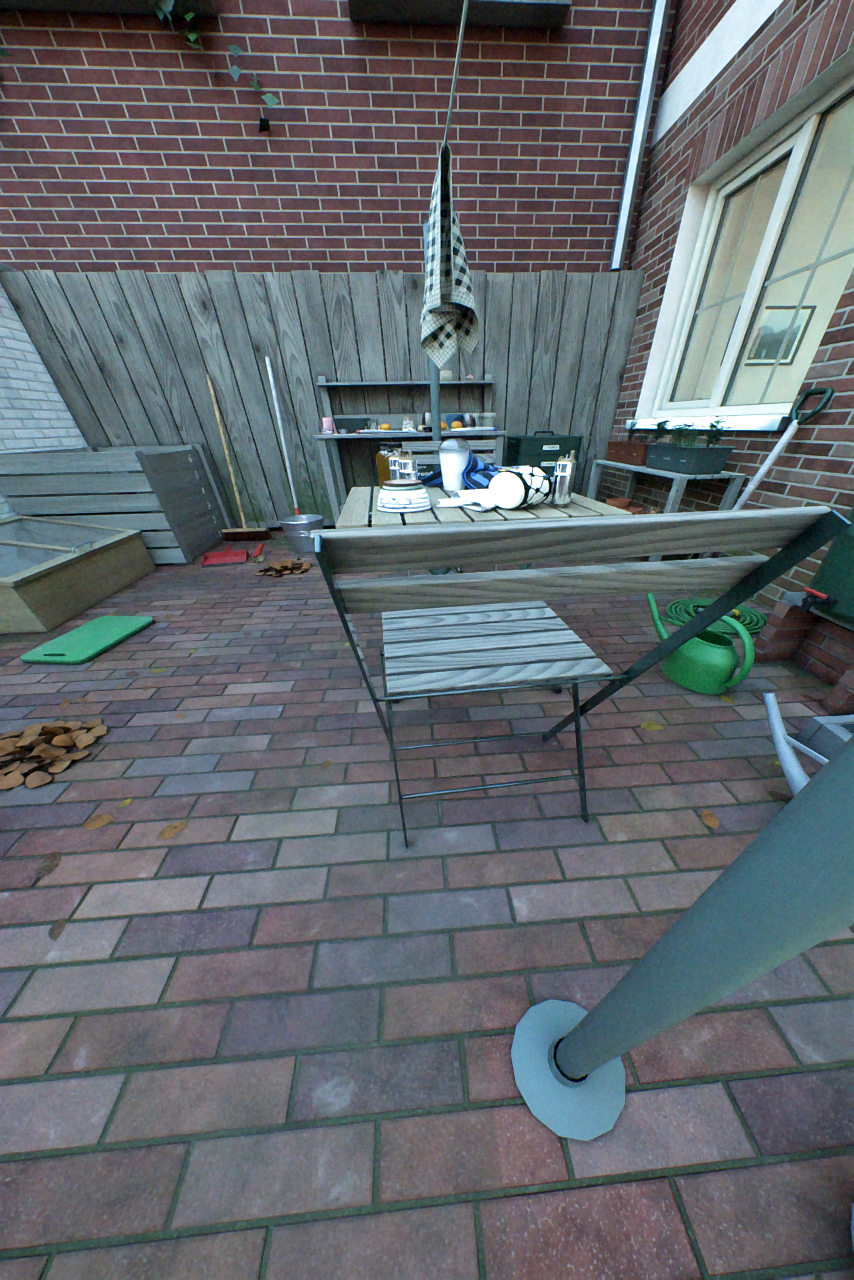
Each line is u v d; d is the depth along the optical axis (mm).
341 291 2455
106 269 2483
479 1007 595
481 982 621
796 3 1490
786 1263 411
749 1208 440
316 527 2701
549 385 2843
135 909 725
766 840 159
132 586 2228
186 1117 505
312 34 2019
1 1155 483
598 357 2761
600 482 3296
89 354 2554
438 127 2232
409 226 2463
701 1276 406
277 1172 466
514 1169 465
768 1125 490
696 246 2199
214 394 2697
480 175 2354
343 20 2000
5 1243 428
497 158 2318
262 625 1759
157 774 1009
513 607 877
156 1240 430
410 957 652
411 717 1187
